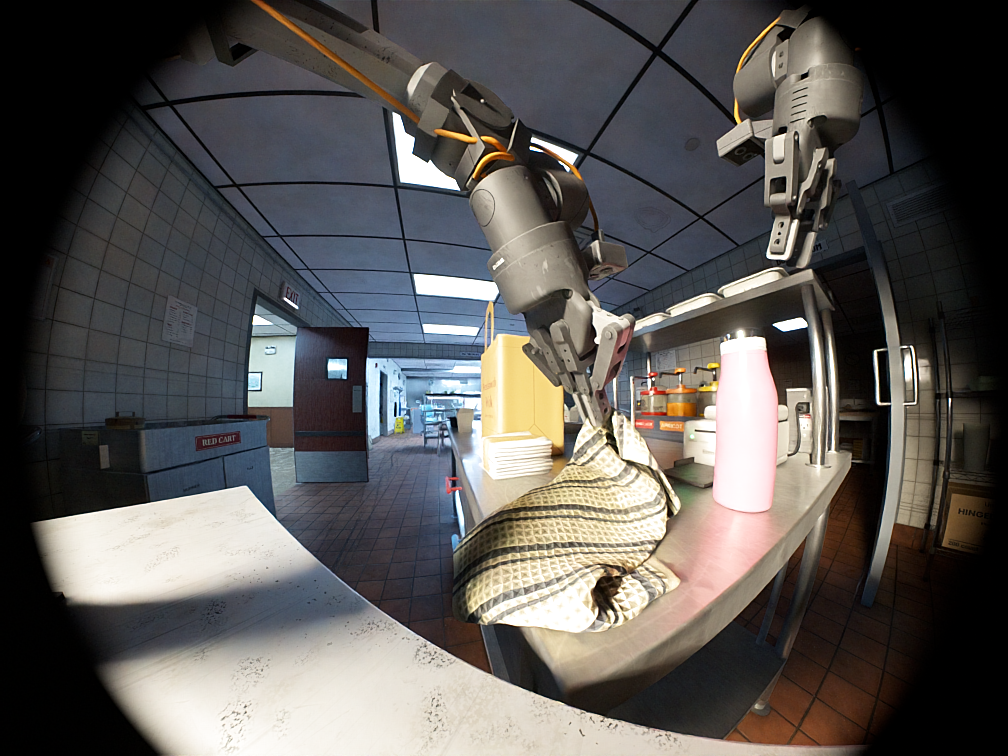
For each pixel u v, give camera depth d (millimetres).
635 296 3064
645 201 1432
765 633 407
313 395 2491
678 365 2535
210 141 629
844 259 953
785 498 216
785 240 139
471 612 134
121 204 416
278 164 927
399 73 95
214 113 517
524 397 554
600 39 522
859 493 1356
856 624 430
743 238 1583
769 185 124
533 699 62
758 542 151
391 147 1020
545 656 91
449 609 925
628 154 1077
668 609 109
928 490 559
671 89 666
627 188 1340
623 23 449
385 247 1980
